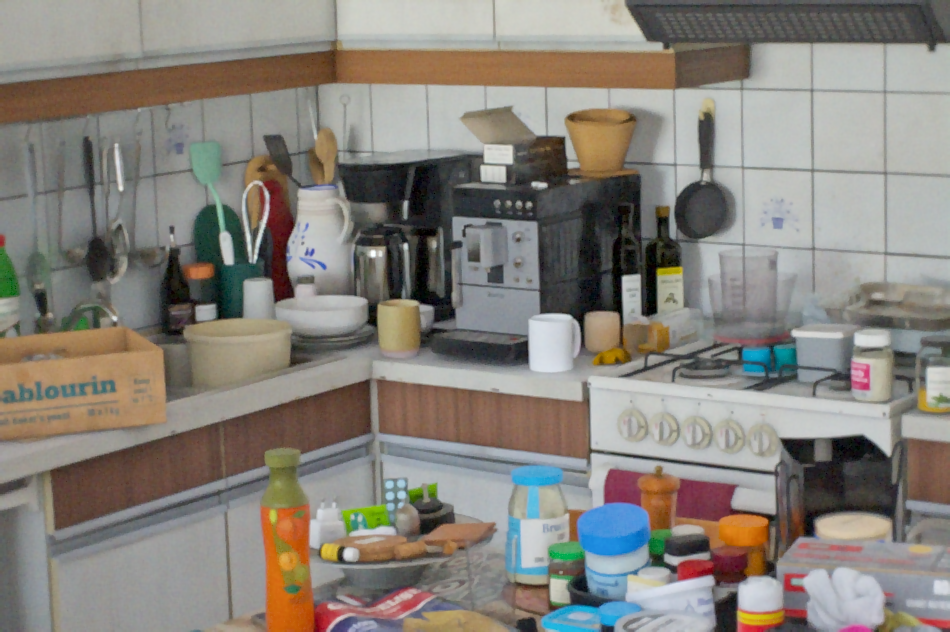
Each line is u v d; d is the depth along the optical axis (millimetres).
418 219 4975
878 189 4544
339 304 4825
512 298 4519
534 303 4490
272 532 3052
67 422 3963
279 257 5151
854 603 2598
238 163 5110
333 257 5026
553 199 4497
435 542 3346
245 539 4325
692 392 4136
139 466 4081
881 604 2593
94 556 4006
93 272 4713
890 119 4506
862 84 4529
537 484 3311
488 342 4454
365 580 3348
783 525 3165
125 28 4343
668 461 4225
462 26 4658
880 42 4025
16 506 3963
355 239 4928
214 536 4254
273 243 5142
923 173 4484
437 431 4519
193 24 4491
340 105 5277
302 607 3072
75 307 4500
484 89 5044
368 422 4601
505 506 4453
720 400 4105
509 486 4440
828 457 3181
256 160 5133
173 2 4442
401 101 5177
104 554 4025
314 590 3363
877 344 3991
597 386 4250
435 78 4745
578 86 4551
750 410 4083
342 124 5282
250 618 3240
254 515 4341
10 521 3978
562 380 4307
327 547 3266
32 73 4182
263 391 4304
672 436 4174
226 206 5076
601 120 4745
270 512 3048
